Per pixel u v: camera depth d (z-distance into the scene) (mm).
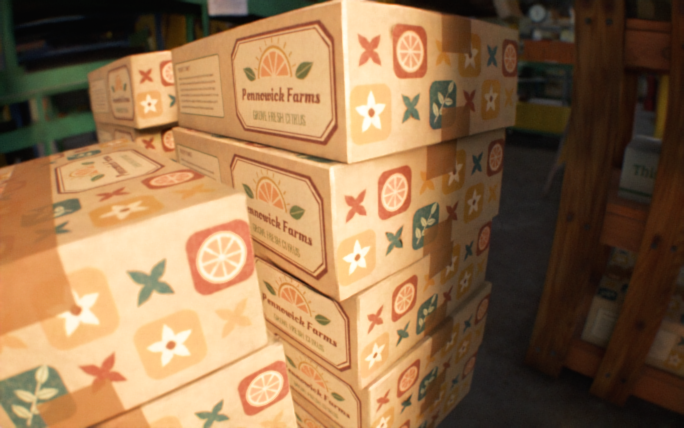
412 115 297
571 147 632
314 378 431
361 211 297
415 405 449
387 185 309
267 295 429
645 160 589
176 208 201
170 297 203
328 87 260
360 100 257
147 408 204
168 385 214
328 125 272
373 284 333
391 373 379
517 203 1826
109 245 174
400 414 425
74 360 170
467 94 341
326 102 267
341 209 283
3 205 228
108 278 177
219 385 237
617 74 530
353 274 310
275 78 307
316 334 378
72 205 216
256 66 324
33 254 150
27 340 151
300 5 2764
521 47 11131
